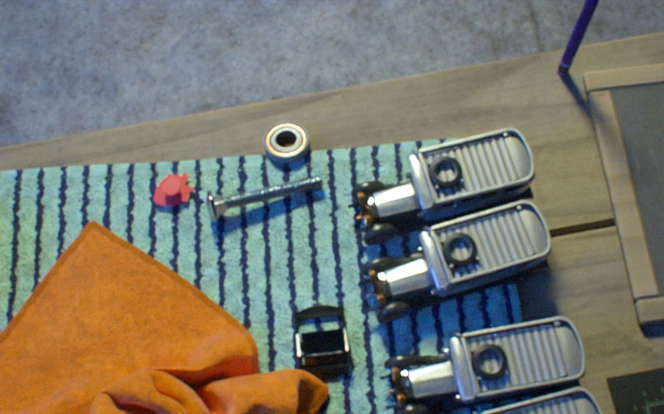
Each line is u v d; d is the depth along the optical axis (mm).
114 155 641
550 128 640
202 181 628
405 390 559
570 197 622
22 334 591
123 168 633
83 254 609
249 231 615
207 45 1585
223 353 563
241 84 1557
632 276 593
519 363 531
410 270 575
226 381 555
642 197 613
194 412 536
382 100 650
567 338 536
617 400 572
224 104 1545
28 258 612
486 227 558
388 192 594
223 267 607
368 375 580
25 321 595
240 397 538
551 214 618
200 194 624
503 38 1574
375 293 581
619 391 574
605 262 606
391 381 578
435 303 587
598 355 585
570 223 616
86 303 596
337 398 576
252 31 1592
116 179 630
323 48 1577
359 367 582
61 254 612
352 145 639
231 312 596
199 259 609
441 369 554
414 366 569
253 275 605
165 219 619
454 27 1584
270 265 607
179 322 592
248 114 649
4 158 643
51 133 1535
